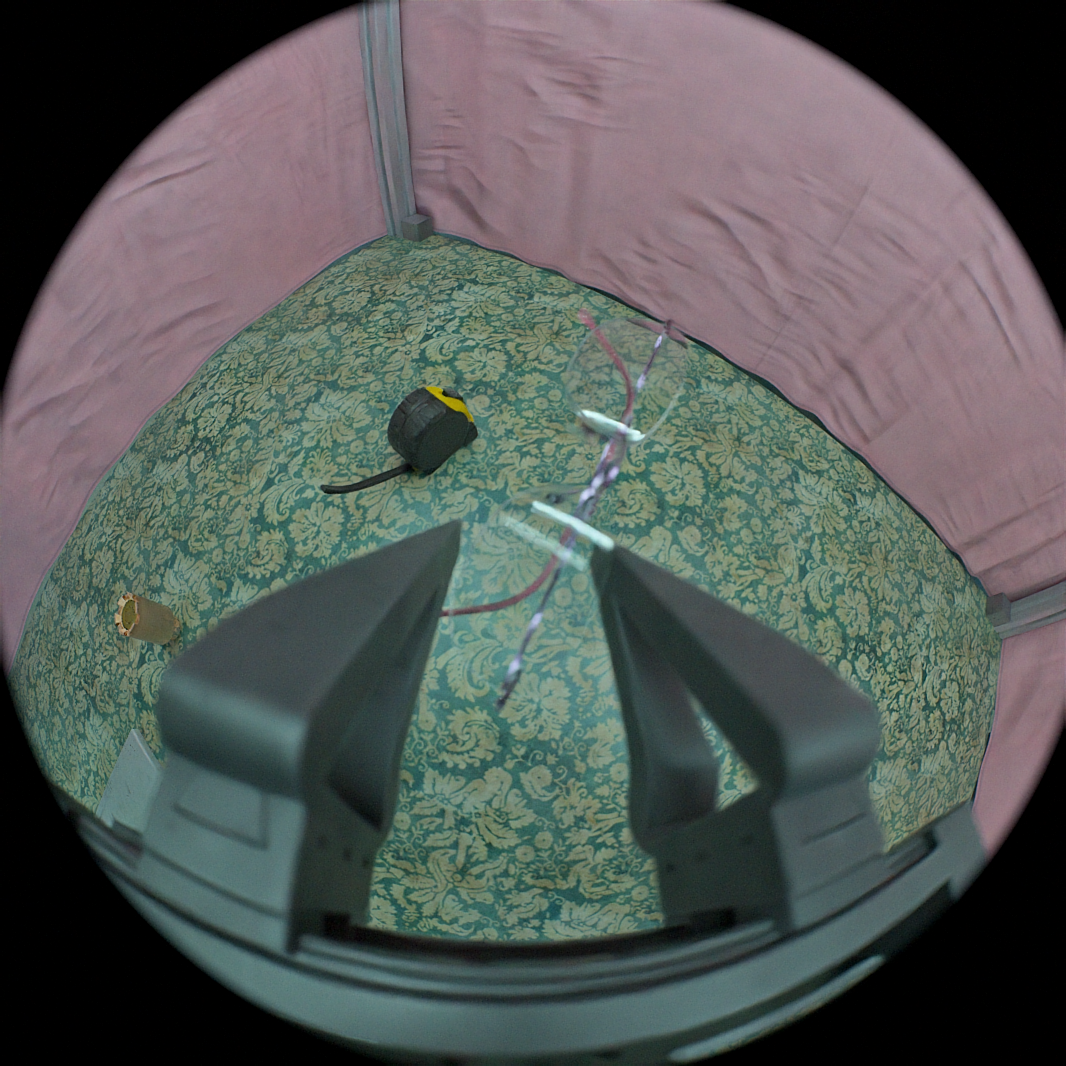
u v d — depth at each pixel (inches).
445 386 15.05
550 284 18.42
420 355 15.69
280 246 14.79
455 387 15.06
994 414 8.54
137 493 12.09
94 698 8.25
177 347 13.08
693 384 16.24
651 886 8.61
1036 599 9.82
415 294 17.51
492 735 10.38
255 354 15.52
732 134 8.30
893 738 10.52
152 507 11.93
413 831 8.96
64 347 6.91
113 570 10.58
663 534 13.24
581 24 6.26
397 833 8.87
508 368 15.65
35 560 8.64
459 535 3.87
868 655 11.92
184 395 14.38
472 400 14.85
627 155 11.41
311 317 16.65
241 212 11.26
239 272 13.69
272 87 6.96
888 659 11.87
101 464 11.75
